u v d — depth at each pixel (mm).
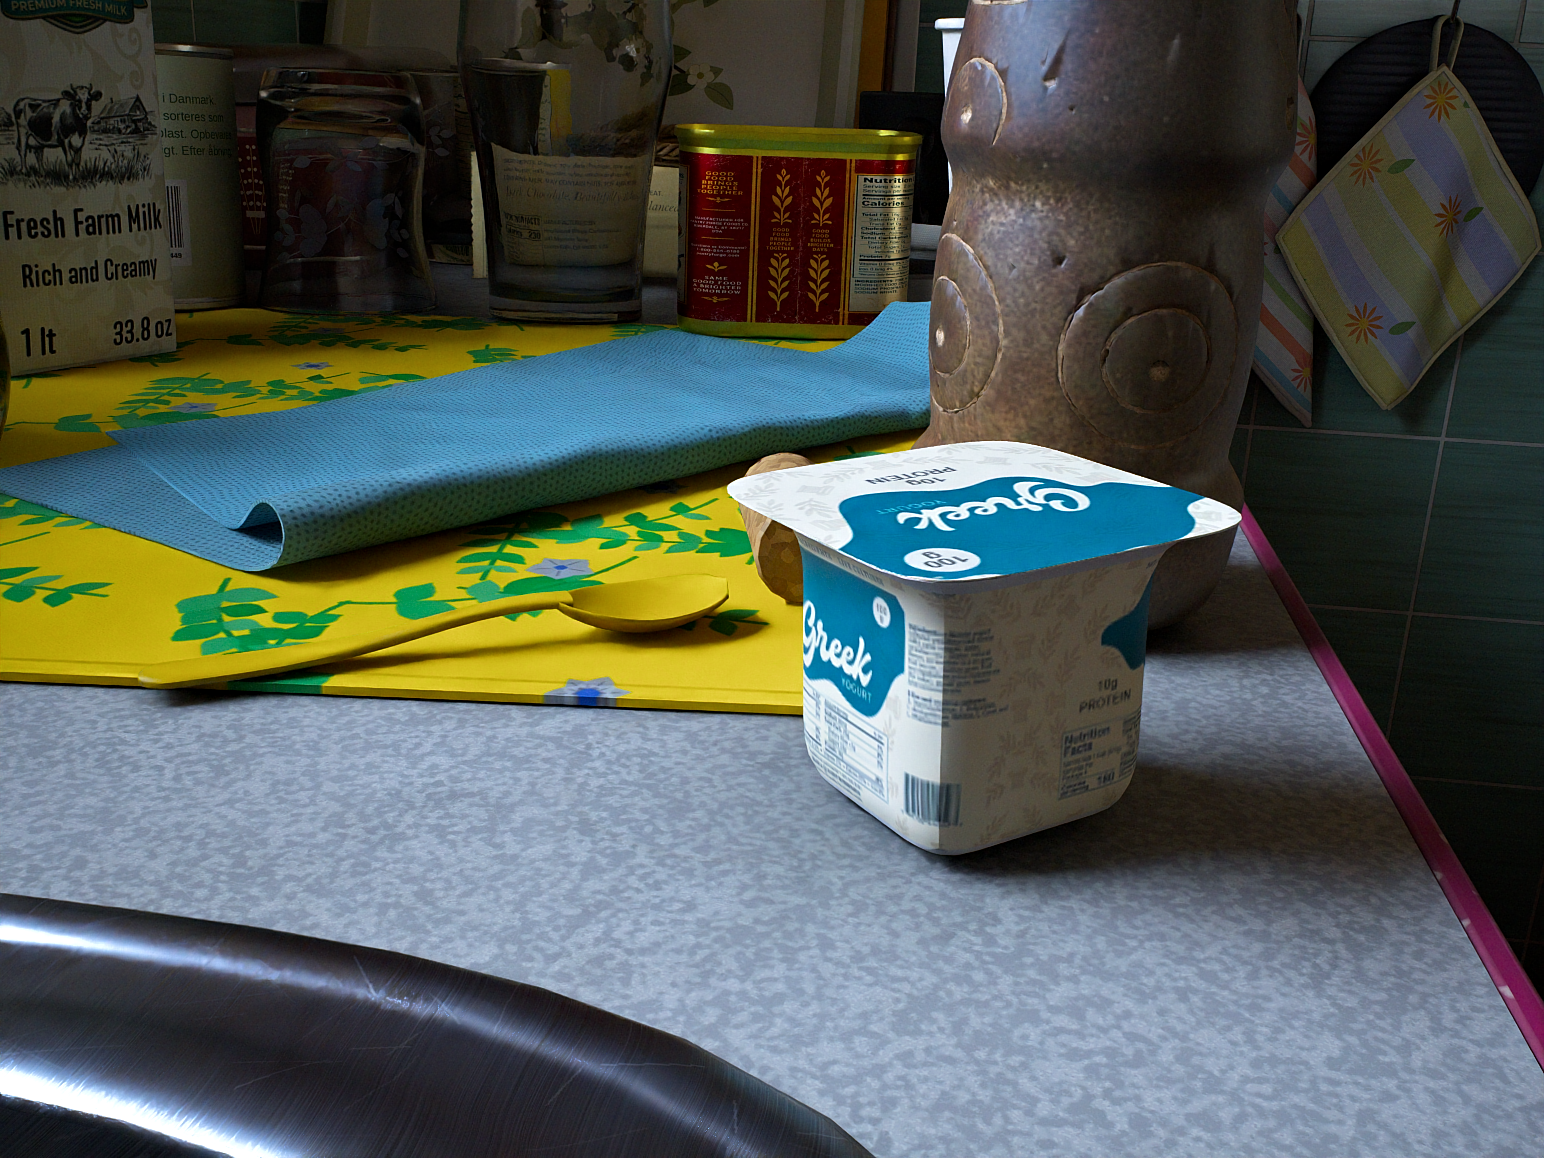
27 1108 169
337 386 513
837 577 228
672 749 262
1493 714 1286
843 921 212
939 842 221
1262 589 353
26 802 236
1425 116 1112
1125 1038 188
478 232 766
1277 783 257
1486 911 220
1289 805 250
